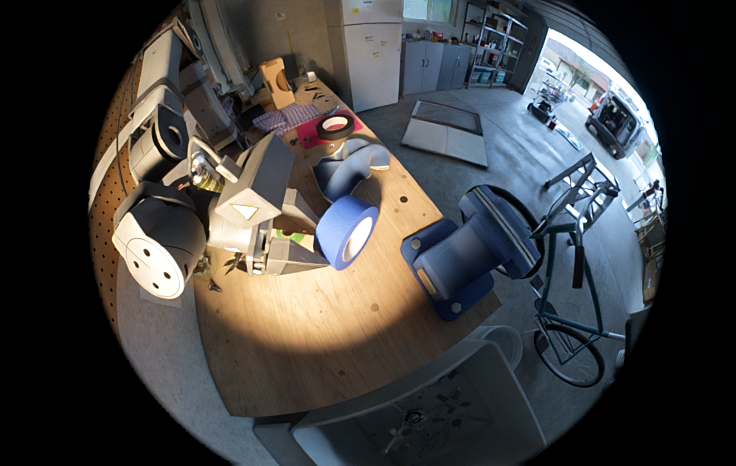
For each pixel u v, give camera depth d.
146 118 0.066
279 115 0.556
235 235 0.142
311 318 0.261
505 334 0.701
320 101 0.644
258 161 0.099
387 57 1.618
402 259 0.313
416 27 1.821
